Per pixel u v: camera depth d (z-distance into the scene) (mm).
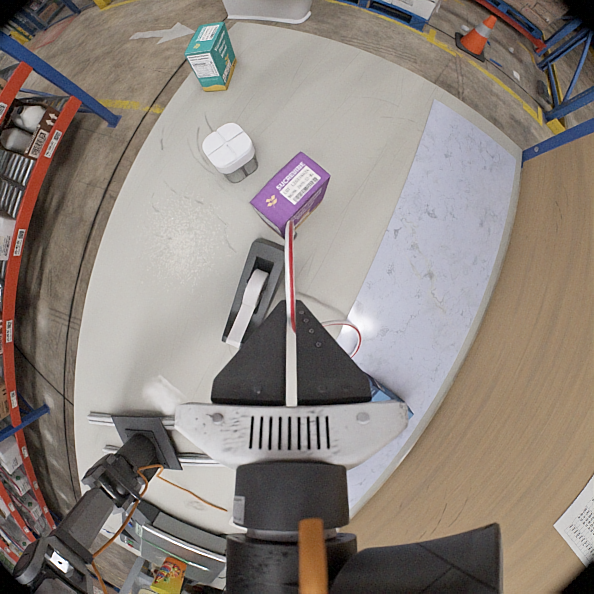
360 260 413
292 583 50
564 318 224
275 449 99
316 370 138
